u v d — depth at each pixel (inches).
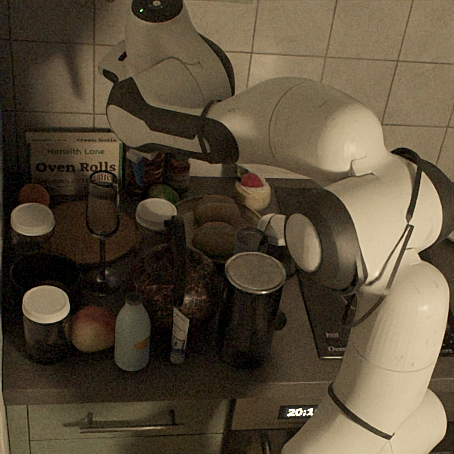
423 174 44.78
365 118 43.53
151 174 77.80
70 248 73.94
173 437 73.58
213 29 73.66
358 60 77.83
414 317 43.53
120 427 69.20
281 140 45.05
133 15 51.52
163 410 71.04
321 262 42.53
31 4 69.75
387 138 84.00
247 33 74.39
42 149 75.07
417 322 43.70
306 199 42.55
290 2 73.14
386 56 78.02
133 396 66.97
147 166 77.10
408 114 82.54
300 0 73.16
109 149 76.43
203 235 75.19
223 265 76.03
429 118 83.23
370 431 47.97
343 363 47.98
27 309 62.62
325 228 41.81
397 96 81.01
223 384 67.77
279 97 45.32
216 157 48.03
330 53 76.92
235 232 76.32
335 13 74.45
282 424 73.17
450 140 85.36
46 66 73.48
